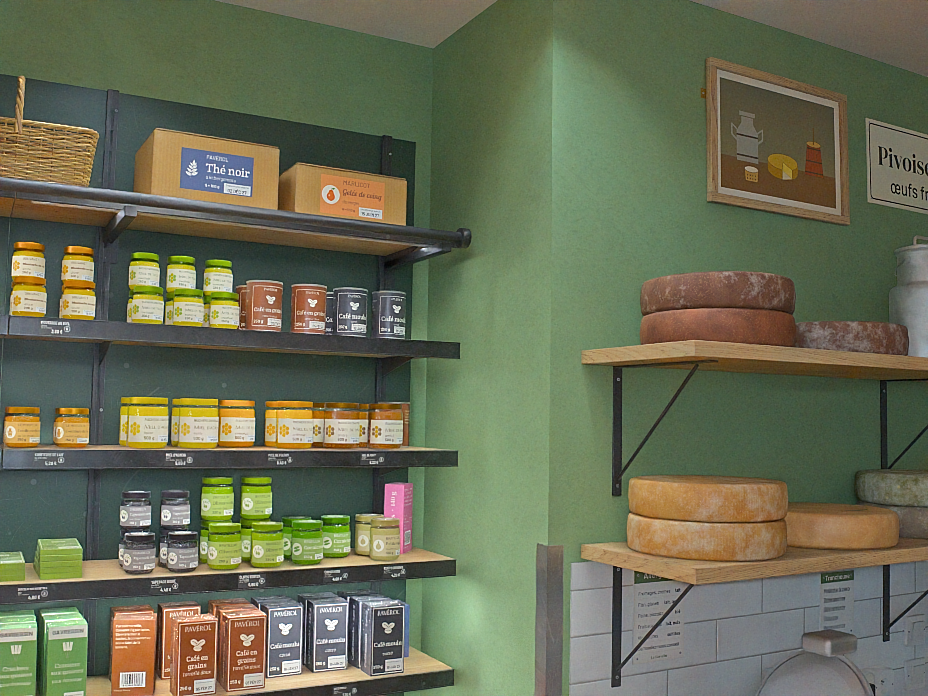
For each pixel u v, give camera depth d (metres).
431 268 2.523
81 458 1.825
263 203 2.062
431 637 2.415
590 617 2.000
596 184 2.079
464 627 2.263
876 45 2.481
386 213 2.203
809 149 2.411
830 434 2.402
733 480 1.908
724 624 2.183
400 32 2.479
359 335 2.150
